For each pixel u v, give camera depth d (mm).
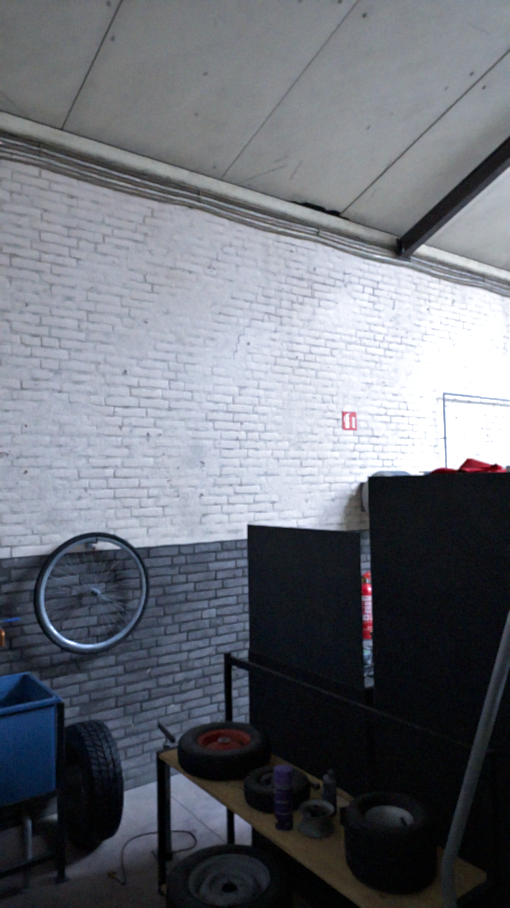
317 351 4834
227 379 4334
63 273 3698
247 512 4375
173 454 4058
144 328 3987
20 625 3452
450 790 2129
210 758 2536
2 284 3492
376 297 5254
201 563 4140
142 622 3870
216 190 4335
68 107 3588
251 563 3096
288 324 4682
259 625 3035
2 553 3417
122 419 3869
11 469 3468
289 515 4588
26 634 3469
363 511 4987
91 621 3684
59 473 3621
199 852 2762
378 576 2409
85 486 3706
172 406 4073
